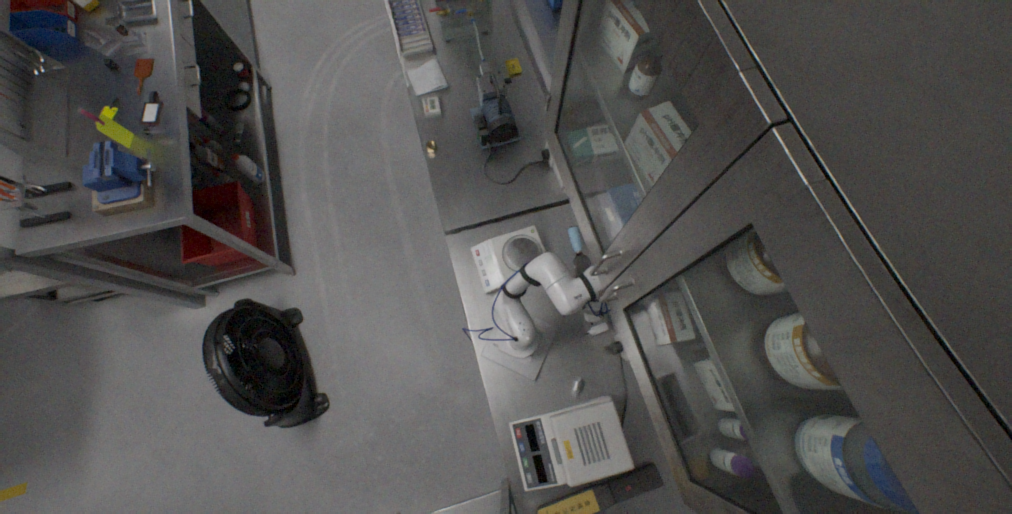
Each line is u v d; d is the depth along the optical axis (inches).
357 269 89.74
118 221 57.08
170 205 57.87
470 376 82.31
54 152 59.13
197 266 81.86
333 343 84.54
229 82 96.63
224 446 78.39
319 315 86.46
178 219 57.24
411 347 84.22
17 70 64.34
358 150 99.64
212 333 62.29
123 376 82.75
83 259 62.01
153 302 87.58
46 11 65.60
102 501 75.90
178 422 79.86
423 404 80.61
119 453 78.31
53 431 79.76
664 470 47.73
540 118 63.80
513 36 69.27
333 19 113.39
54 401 81.46
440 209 58.78
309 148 99.90
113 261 65.56
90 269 64.74
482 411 80.14
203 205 83.81
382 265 90.01
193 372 82.84
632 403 50.14
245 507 75.11
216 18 86.87
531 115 63.99
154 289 75.12
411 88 65.82
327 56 109.20
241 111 93.98
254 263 82.01
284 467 77.11
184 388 81.86
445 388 81.57
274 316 77.35
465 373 82.50
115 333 85.53
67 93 63.69
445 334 85.06
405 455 77.64
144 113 62.55
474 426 79.26
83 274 63.49
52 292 80.31
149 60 65.96
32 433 79.72
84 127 61.98
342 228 92.94
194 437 78.96
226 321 64.32
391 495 75.48
